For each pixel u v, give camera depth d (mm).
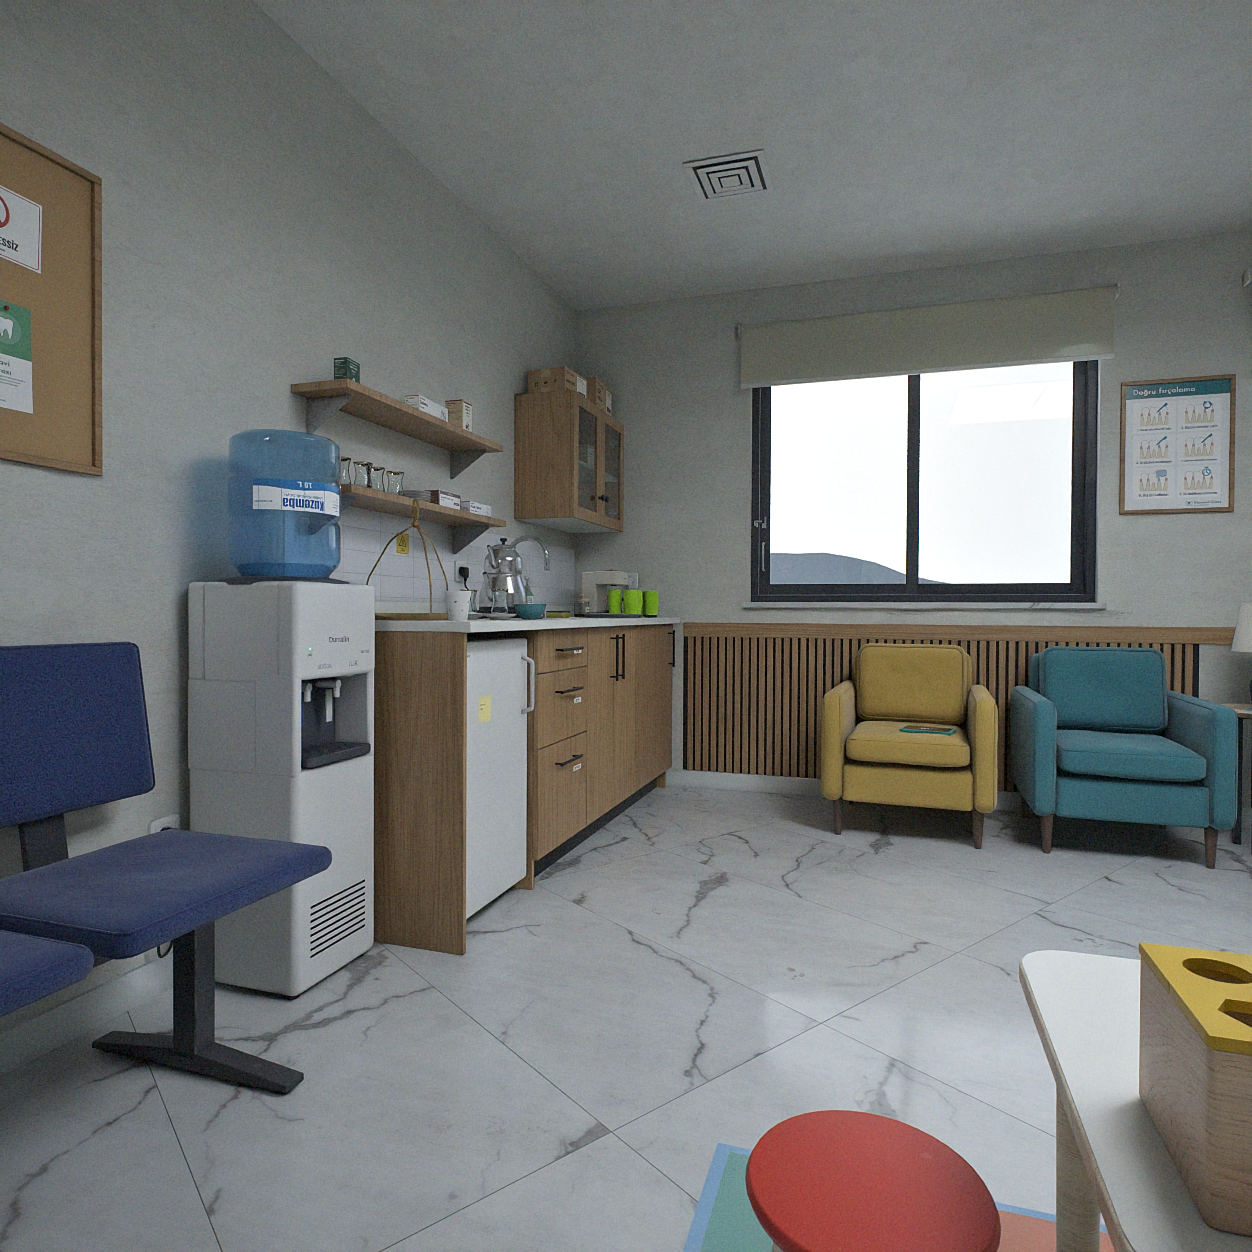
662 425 4308
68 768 1605
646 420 4336
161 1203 1252
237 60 2152
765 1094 1544
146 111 1892
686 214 3371
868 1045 1721
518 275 3775
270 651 1895
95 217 1755
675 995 1941
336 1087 1559
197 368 2037
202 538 2056
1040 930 2352
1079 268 3684
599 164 2998
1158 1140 642
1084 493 3757
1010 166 2996
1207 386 3527
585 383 3930
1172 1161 618
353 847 2080
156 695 1932
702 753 4254
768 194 3206
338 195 2548
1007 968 2098
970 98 2603
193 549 2030
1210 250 3525
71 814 1733
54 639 1695
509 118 2721
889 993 1957
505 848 2501
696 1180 1309
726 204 3286
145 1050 1633
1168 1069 626
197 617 1962
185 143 1996
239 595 1922
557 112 2687
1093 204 3271
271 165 2273
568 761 2815
